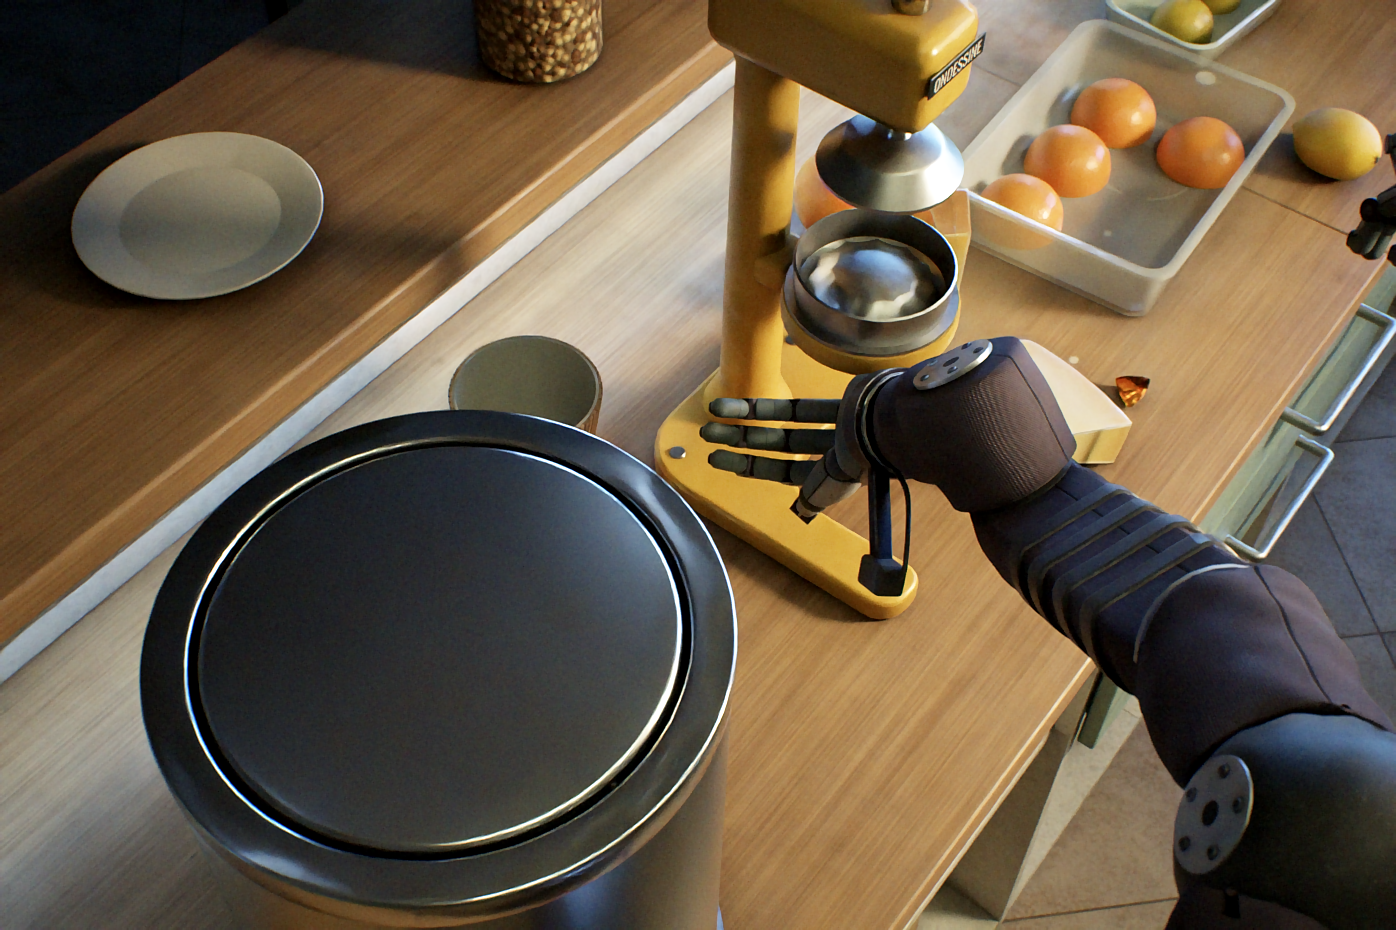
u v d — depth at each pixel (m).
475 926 0.641
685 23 1.306
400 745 0.661
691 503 1.181
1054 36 1.551
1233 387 1.274
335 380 1.113
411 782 0.651
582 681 0.681
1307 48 1.547
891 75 0.889
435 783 0.651
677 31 1.299
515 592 0.708
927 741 1.073
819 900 1.003
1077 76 1.514
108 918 0.987
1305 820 0.526
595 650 0.690
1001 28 1.558
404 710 0.671
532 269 1.342
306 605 0.702
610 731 0.667
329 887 0.624
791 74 0.938
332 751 0.659
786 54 0.929
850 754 1.066
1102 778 2.071
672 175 1.418
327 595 0.706
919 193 0.950
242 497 0.740
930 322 1.028
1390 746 0.544
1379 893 0.517
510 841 0.642
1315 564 2.287
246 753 0.658
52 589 0.977
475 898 0.622
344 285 1.115
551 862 0.632
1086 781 1.946
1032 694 1.097
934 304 1.057
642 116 1.257
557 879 0.630
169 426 1.034
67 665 1.098
